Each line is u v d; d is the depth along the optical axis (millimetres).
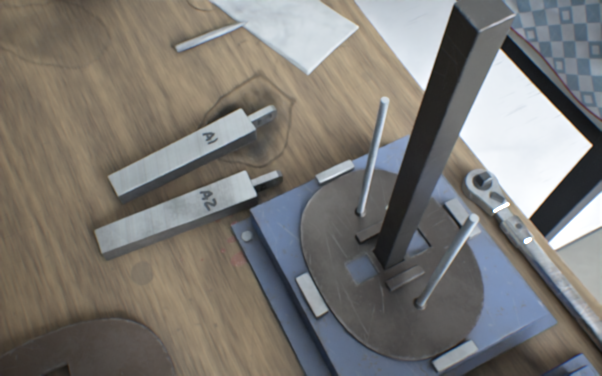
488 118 1488
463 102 380
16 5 907
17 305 686
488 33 322
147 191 750
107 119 809
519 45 946
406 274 632
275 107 818
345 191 690
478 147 1447
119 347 647
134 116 812
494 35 328
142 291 691
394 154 721
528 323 622
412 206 507
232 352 657
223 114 812
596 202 1373
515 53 978
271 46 870
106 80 841
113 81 841
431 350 602
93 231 729
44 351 647
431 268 644
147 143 791
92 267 706
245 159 778
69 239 724
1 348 663
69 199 750
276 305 673
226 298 686
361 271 648
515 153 1438
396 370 598
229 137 765
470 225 437
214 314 677
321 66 853
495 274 647
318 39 873
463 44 333
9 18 895
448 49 348
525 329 661
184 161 748
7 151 785
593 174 939
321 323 621
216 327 670
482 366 649
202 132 769
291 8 904
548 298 686
